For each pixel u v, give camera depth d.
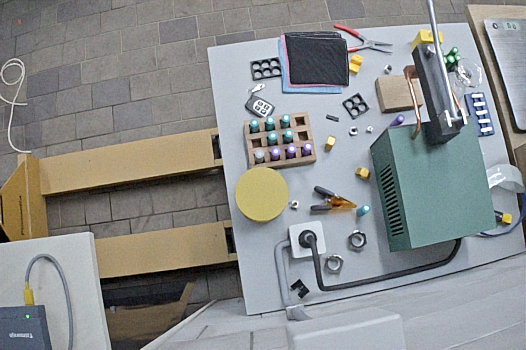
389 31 1.127
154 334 1.179
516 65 1.091
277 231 1.023
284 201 0.957
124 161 1.835
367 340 0.311
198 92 1.989
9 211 1.499
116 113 1.964
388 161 0.936
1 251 0.558
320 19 2.075
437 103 0.844
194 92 1.989
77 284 0.554
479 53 1.156
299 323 0.373
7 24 2.052
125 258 1.759
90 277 0.556
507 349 0.285
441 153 0.903
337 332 0.312
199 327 0.889
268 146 1.029
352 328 0.313
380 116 1.081
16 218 1.550
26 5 2.075
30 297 0.531
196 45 2.034
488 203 0.884
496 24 1.112
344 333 0.311
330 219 1.030
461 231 0.872
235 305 1.406
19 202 1.598
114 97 1.979
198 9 2.071
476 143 0.909
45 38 2.035
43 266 0.556
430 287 0.849
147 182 1.907
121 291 1.646
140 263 1.757
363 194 1.043
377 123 1.077
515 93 1.074
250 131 1.049
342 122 1.075
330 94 1.088
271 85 1.089
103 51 2.022
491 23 1.114
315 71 1.085
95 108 1.968
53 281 0.553
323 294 0.997
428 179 0.891
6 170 1.901
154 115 1.965
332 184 1.046
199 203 1.896
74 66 2.006
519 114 1.063
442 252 1.020
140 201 1.891
